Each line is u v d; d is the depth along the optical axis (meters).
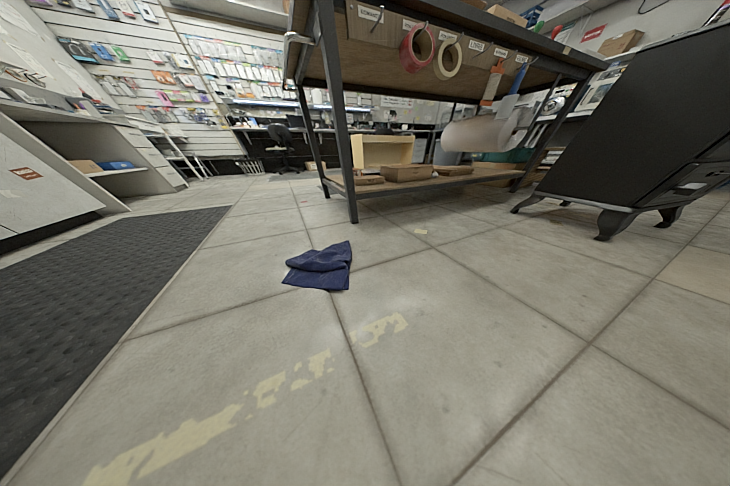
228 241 0.735
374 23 0.433
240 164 2.611
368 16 0.421
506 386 0.270
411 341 0.336
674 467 0.199
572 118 1.911
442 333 0.349
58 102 1.411
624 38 1.578
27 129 1.143
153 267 0.573
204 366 0.305
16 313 0.416
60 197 0.862
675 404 0.247
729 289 0.436
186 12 1.827
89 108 1.249
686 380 0.272
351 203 0.783
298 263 0.526
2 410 0.255
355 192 0.761
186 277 0.527
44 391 0.276
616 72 1.604
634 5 1.585
